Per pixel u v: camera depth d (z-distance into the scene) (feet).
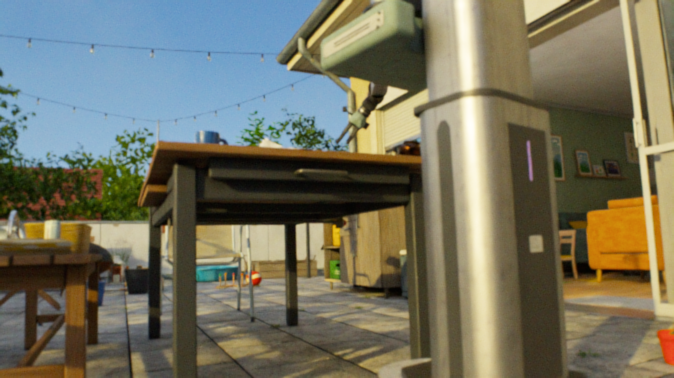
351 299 13.740
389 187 5.342
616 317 8.700
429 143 3.306
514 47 3.412
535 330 3.026
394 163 5.075
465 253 3.016
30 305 7.392
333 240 17.422
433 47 3.424
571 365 5.488
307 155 4.599
